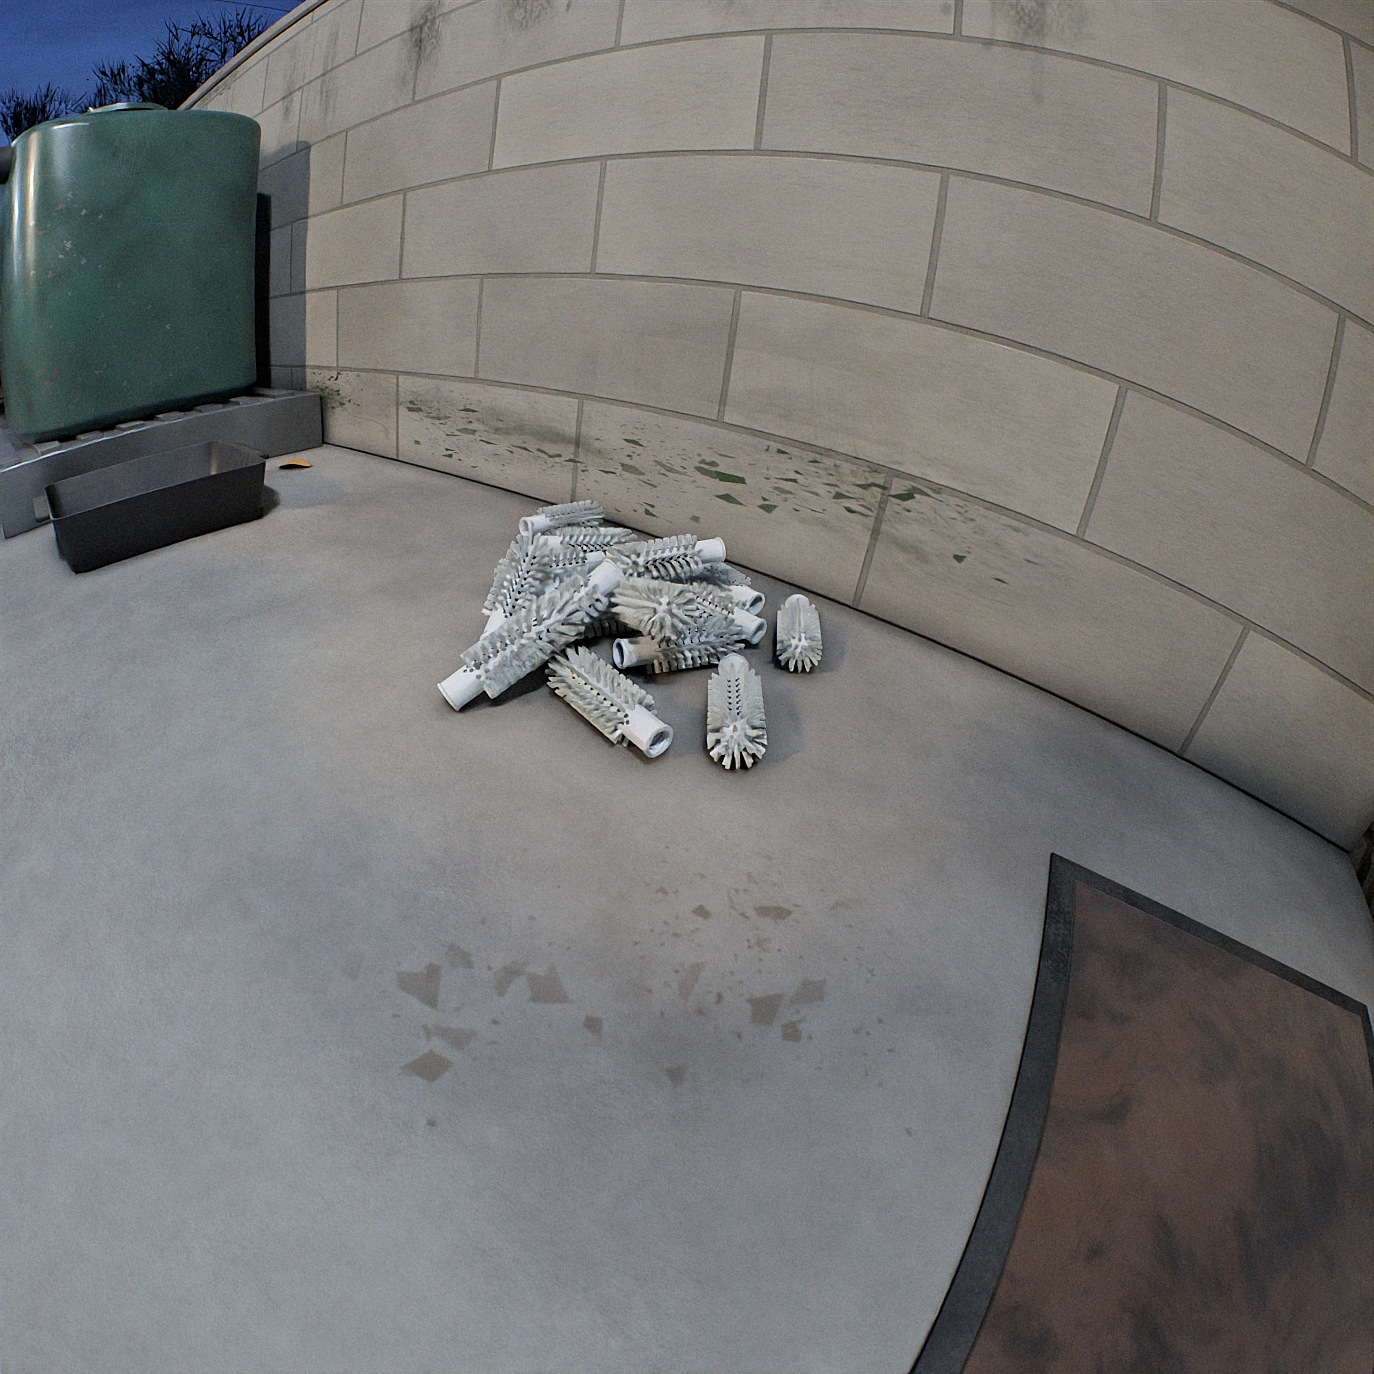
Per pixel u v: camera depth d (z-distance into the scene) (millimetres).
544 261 874
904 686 669
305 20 865
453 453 1179
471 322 1015
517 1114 273
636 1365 168
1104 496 561
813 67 507
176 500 809
